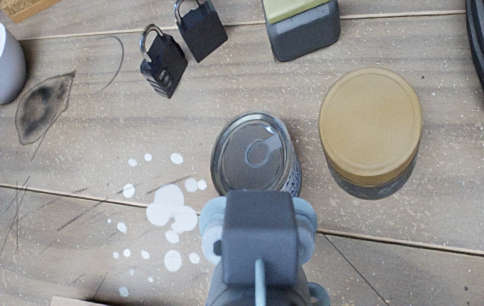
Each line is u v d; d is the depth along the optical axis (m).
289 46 0.392
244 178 0.330
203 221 0.249
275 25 0.375
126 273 0.388
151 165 0.426
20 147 0.508
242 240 0.147
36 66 0.560
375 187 0.311
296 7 0.359
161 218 0.397
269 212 0.159
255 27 0.450
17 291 0.424
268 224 0.151
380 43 0.389
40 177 0.476
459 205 0.312
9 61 0.510
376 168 0.294
